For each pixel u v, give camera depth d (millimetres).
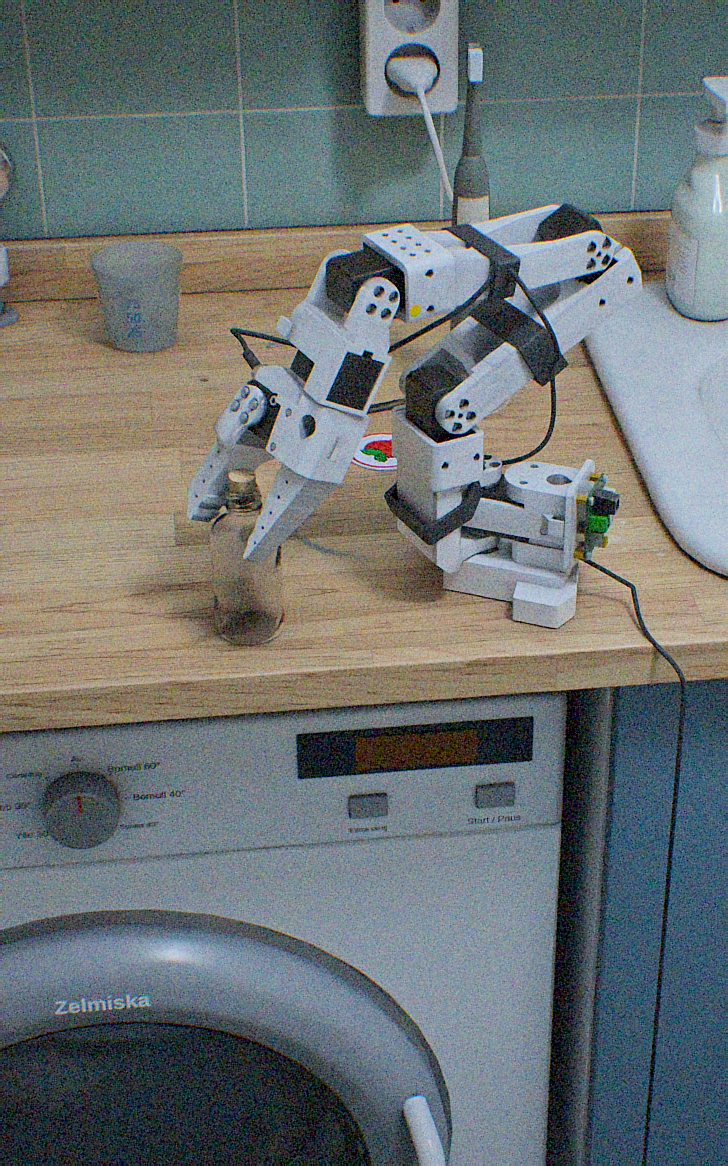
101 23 1476
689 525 1273
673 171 1599
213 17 1485
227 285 1585
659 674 1208
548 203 1598
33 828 1278
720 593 1242
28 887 1308
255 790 1286
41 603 1225
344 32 1504
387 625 1210
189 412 1426
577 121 1566
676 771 1229
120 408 1430
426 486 1181
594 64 1543
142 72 1499
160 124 1522
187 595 1234
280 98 1524
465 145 1349
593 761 1325
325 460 1107
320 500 1129
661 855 1310
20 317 1548
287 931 1358
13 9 1462
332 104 1532
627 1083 1418
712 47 1549
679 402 1407
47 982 1302
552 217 1165
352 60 1516
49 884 1309
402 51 1488
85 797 1245
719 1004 1389
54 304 1567
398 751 1283
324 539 1289
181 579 1249
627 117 1570
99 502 1323
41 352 1500
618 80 1553
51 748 1248
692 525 1272
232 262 1575
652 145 1585
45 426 1407
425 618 1216
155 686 1163
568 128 1568
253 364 1150
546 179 1587
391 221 1588
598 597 1237
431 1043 1431
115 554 1272
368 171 1564
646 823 1294
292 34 1499
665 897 1282
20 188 1533
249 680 1169
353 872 1338
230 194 1558
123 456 1374
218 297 1581
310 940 1365
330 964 1390
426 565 1265
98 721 1170
